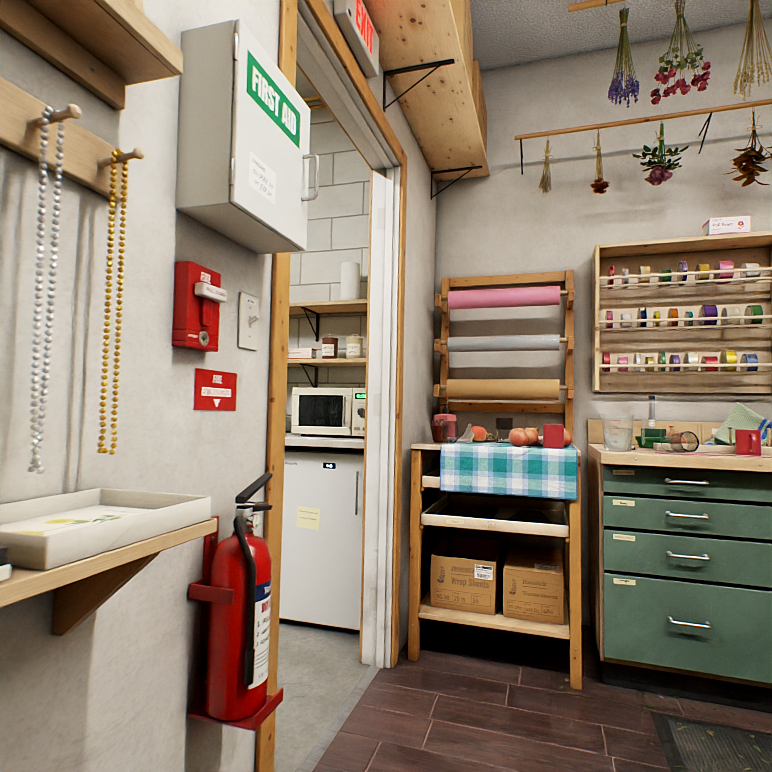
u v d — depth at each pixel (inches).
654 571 77.39
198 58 35.37
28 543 18.53
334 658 86.81
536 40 106.05
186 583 36.58
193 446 37.19
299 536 99.48
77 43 27.40
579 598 79.41
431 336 112.81
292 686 77.86
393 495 85.31
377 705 73.33
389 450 85.89
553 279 106.88
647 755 64.21
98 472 29.40
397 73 79.53
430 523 87.56
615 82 85.90
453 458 85.72
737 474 74.97
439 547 96.26
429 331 110.88
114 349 30.43
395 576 84.66
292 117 41.47
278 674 81.28
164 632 34.54
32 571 18.21
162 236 34.16
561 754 63.86
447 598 89.20
